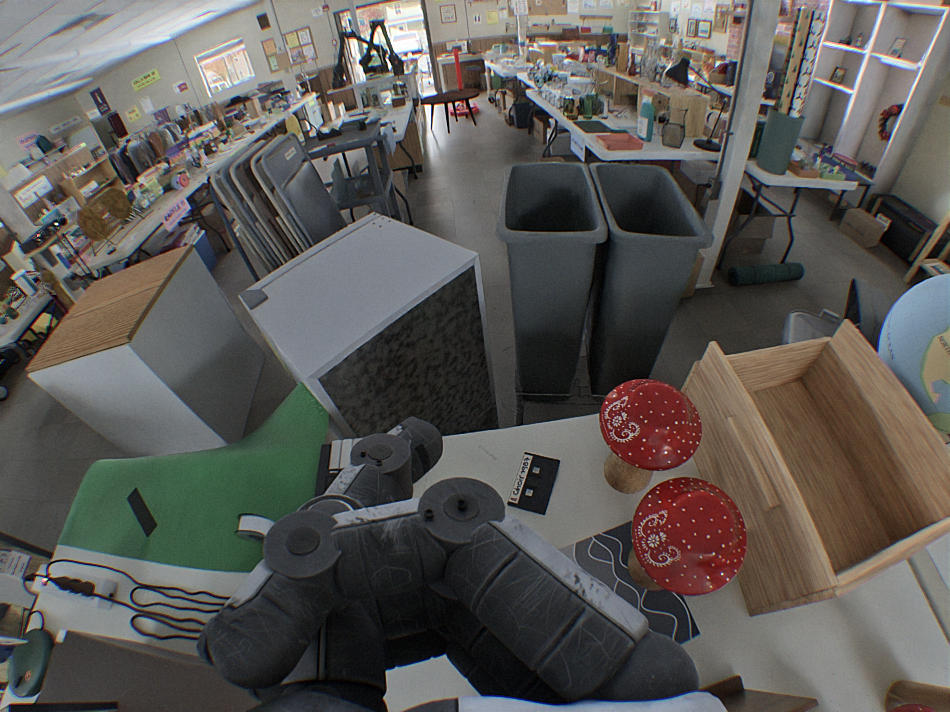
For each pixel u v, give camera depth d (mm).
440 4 5416
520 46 4608
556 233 865
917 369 391
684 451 440
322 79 6224
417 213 2887
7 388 2115
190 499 635
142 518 603
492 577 78
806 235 2281
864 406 475
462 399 1142
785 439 572
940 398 357
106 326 1072
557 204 1287
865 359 468
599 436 655
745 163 1414
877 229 2002
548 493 585
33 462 1597
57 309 3110
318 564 76
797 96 1102
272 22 4033
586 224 1124
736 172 1451
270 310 831
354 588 78
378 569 80
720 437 507
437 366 967
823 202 2655
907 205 2000
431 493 98
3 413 1978
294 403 806
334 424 901
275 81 6051
